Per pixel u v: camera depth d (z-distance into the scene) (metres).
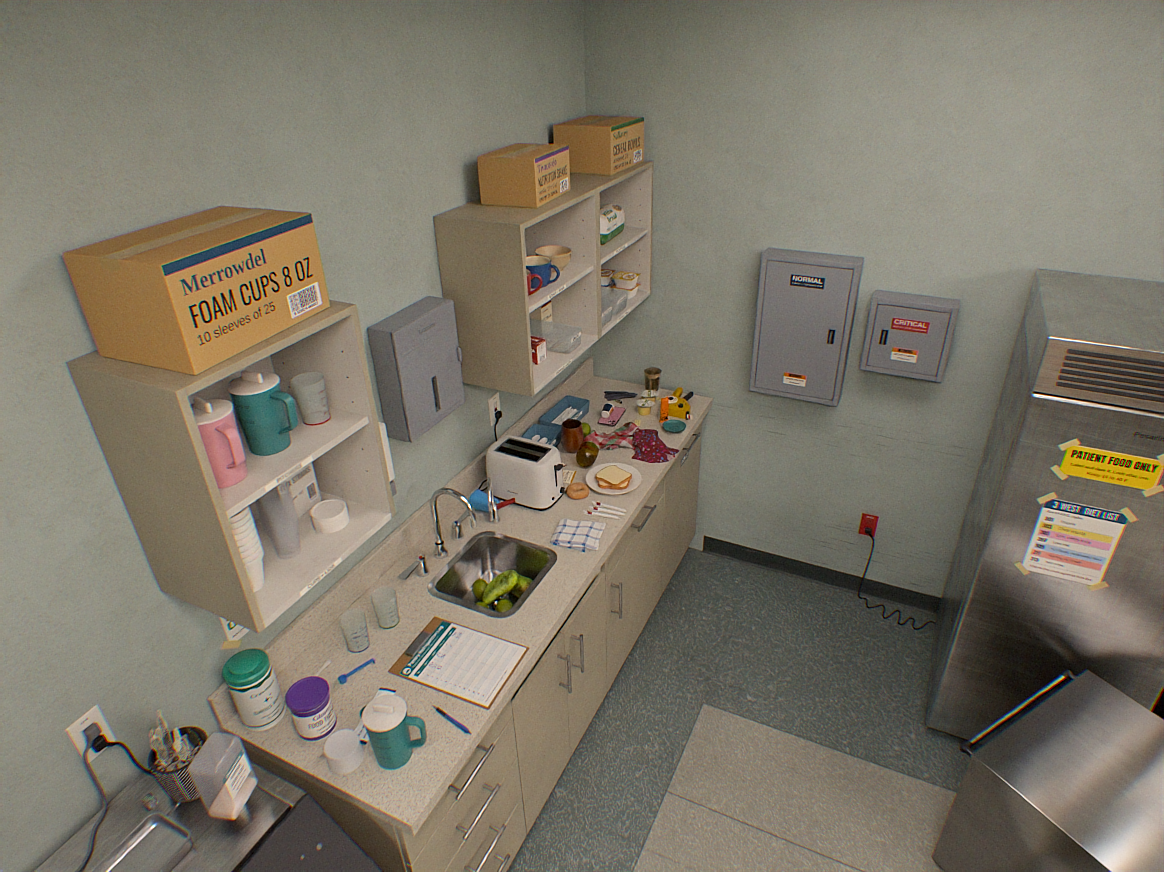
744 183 2.837
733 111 2.732
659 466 2.835
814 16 2.473
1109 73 2.194
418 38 2.014
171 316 1.216
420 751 1.763
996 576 2.360
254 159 1.620
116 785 1.611
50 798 1.474
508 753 2.107
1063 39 2.206
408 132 2.056
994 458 2.509
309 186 1.776
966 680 2.595
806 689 2.998
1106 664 2.328
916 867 2.357
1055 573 2.265
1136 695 2.331
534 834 2.497
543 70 2.631
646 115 2.883
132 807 1.553
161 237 1.320
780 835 2.468
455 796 1.853
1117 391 1.958
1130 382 1.931
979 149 2.438
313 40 1.698
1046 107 2.303
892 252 2.712
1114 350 1.917
